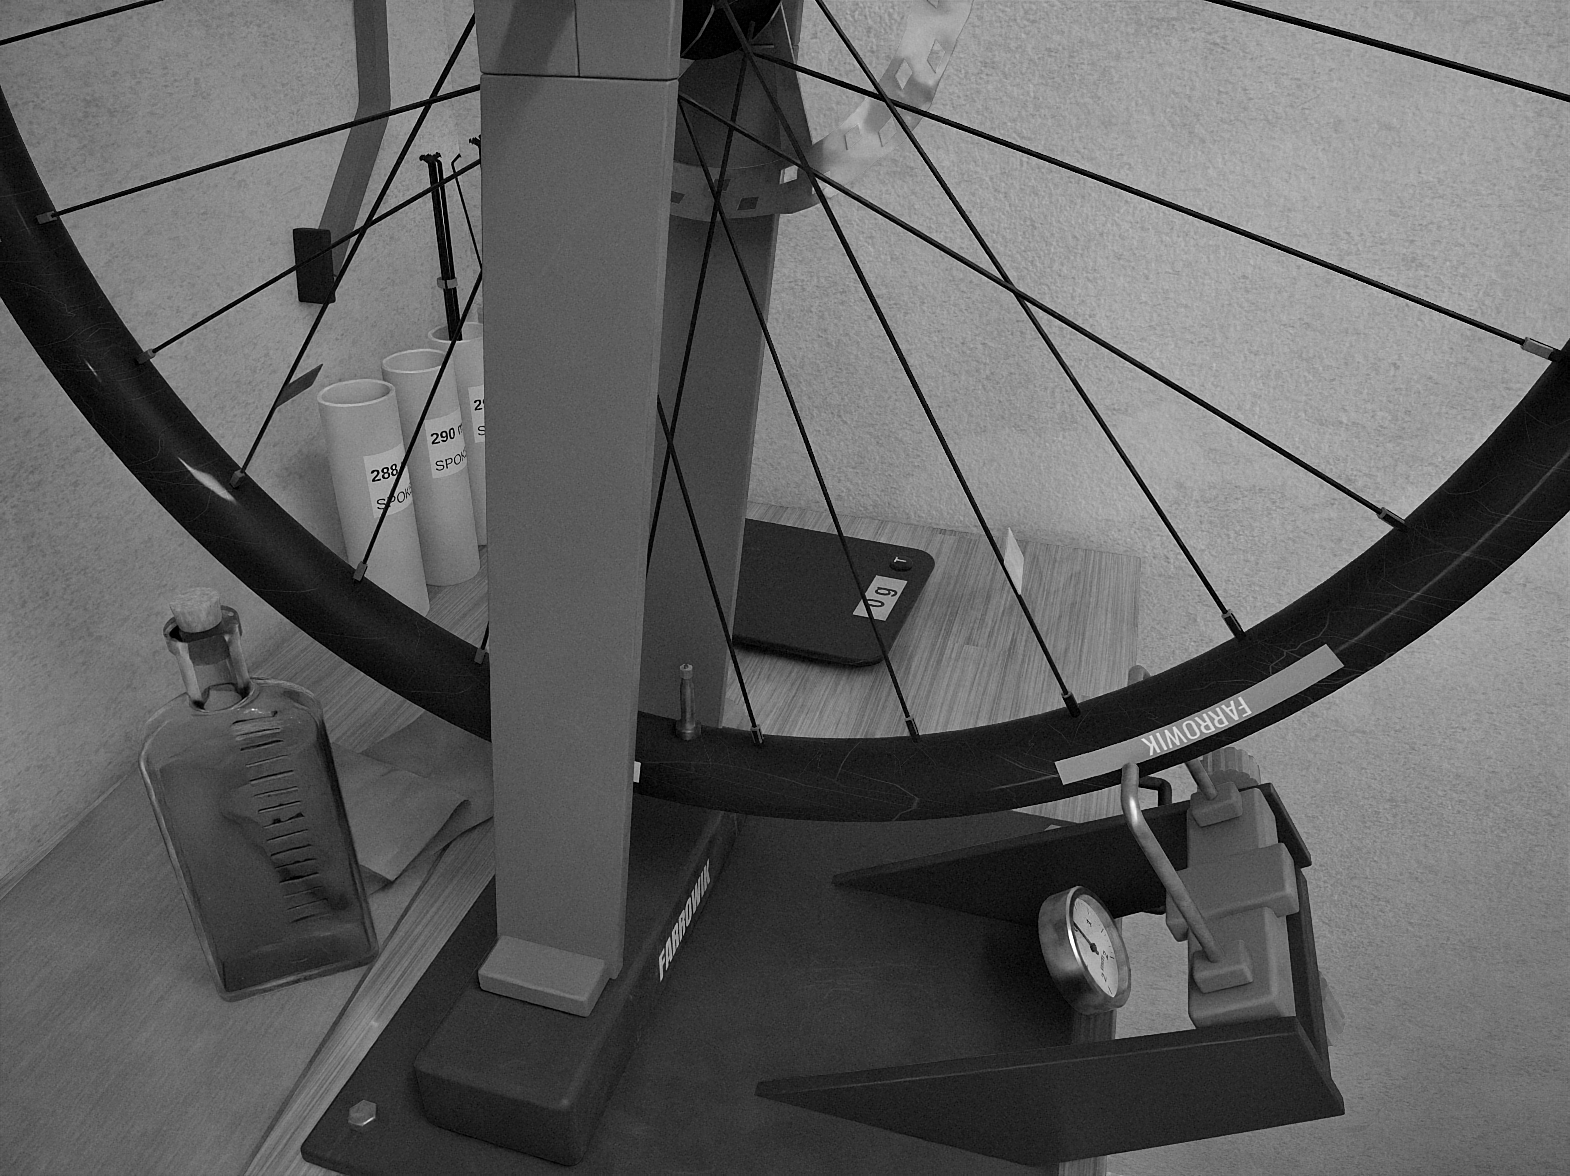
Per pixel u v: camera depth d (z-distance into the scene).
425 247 0.932
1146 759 0.410
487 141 0.319
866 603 0.441
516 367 0.352
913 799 0.450
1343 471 0.880
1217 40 0.765
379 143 0.826
